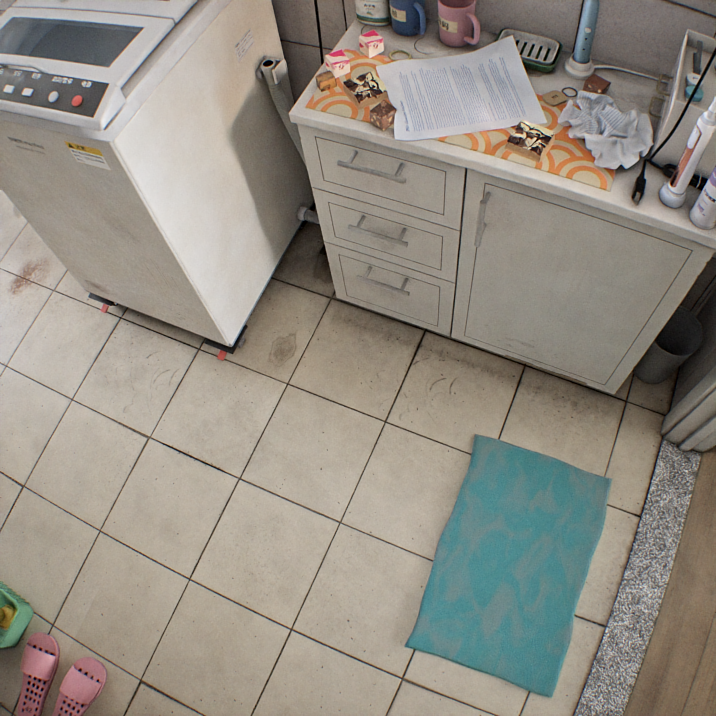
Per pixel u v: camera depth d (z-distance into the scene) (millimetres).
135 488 1733
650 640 1442
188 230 1352
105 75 1029
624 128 1055
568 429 1696
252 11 1252
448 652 1477
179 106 1159
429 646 1487
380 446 1725
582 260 1201
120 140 1041
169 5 1099
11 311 2029
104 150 1058
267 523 1662
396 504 1655
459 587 1542
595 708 1388
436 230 1325
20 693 1503
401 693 1453
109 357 1917
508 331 1570
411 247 1423
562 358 1571
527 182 1063
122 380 1879
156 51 1067
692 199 1006
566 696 1410
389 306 1724
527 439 1695
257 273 1753
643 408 1699
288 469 1721
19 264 2111
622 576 1519
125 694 1494
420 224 1330
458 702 1433
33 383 1904
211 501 1700
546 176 1048
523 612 1502
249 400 1815
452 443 1711
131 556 1652
